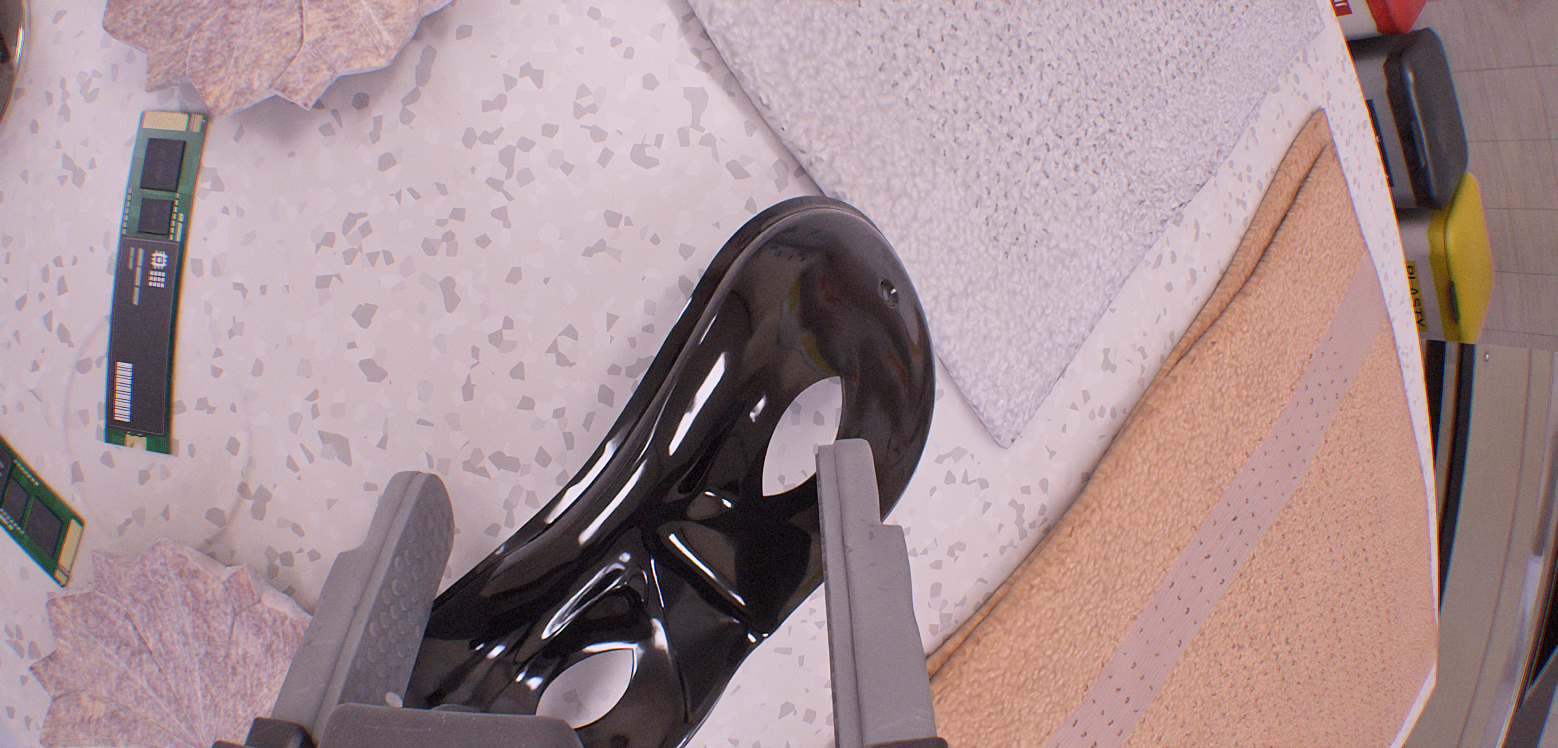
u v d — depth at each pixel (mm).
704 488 171
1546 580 592
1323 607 348
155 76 137
